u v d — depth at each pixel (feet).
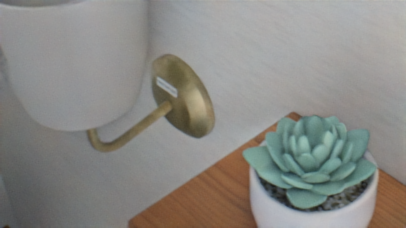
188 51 2.456
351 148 1.663
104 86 2.039
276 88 2.206
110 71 2.026
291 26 2.045
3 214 4.778
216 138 2.561
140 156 3.044
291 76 2.134
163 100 2.564
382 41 1.833
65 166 3.722
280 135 1.732
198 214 1.860
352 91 1.982
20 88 2.017
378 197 1.934
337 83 2.010
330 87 2.037
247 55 2.239
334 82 2.017
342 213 1.616
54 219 4.236
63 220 4.124
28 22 1.855
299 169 1.634
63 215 4.085
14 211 4.793
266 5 2.082
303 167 1.635
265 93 2.255
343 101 2.024
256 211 1.688
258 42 2.175
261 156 1.701
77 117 2.079
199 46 2.398
